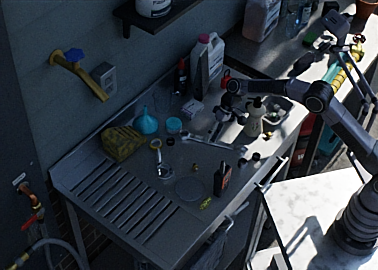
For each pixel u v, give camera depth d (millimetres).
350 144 1570
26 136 1492
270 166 1997
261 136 1941
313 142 2246
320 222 1897
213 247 1680
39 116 1545
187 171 1817
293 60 2248
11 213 1605
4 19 1197
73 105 1658
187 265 2284
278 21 2441
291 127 1977
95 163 1825
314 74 2192
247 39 2333
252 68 2205
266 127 1972
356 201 1701
